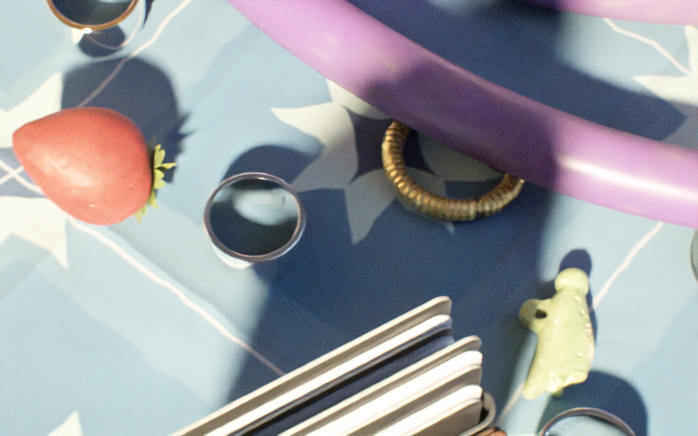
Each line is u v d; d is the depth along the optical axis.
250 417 0.270
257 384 0.392
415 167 0.418
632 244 0.411
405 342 0.278
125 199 0.392
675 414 0.393
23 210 0.408
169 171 0.415
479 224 0.412
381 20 0.435
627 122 0.424
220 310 0.399
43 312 0.397
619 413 0.392
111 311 0.398
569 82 0.430
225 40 0.431
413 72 0.405
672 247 0.411
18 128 0.391
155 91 0.424
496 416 0.391
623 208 0.402
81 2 0.435
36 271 0.402
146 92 0.424
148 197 0.398
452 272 0.405
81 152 0.388
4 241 0.405
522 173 0.403
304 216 0.398
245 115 0.422
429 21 0.436
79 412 0.388
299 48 0.415
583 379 0.391
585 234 0.411
